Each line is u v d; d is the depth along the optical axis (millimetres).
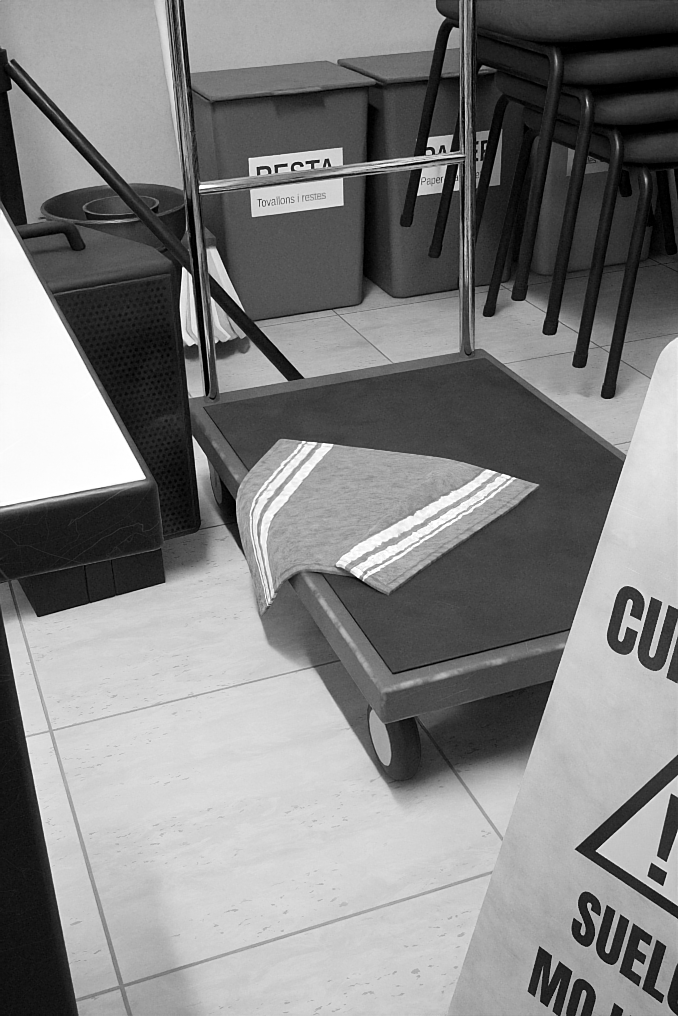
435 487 1574
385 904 1220
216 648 1613
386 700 1253
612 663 897
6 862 485
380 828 1313
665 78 2109
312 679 1548
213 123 2467
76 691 1541
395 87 2549
